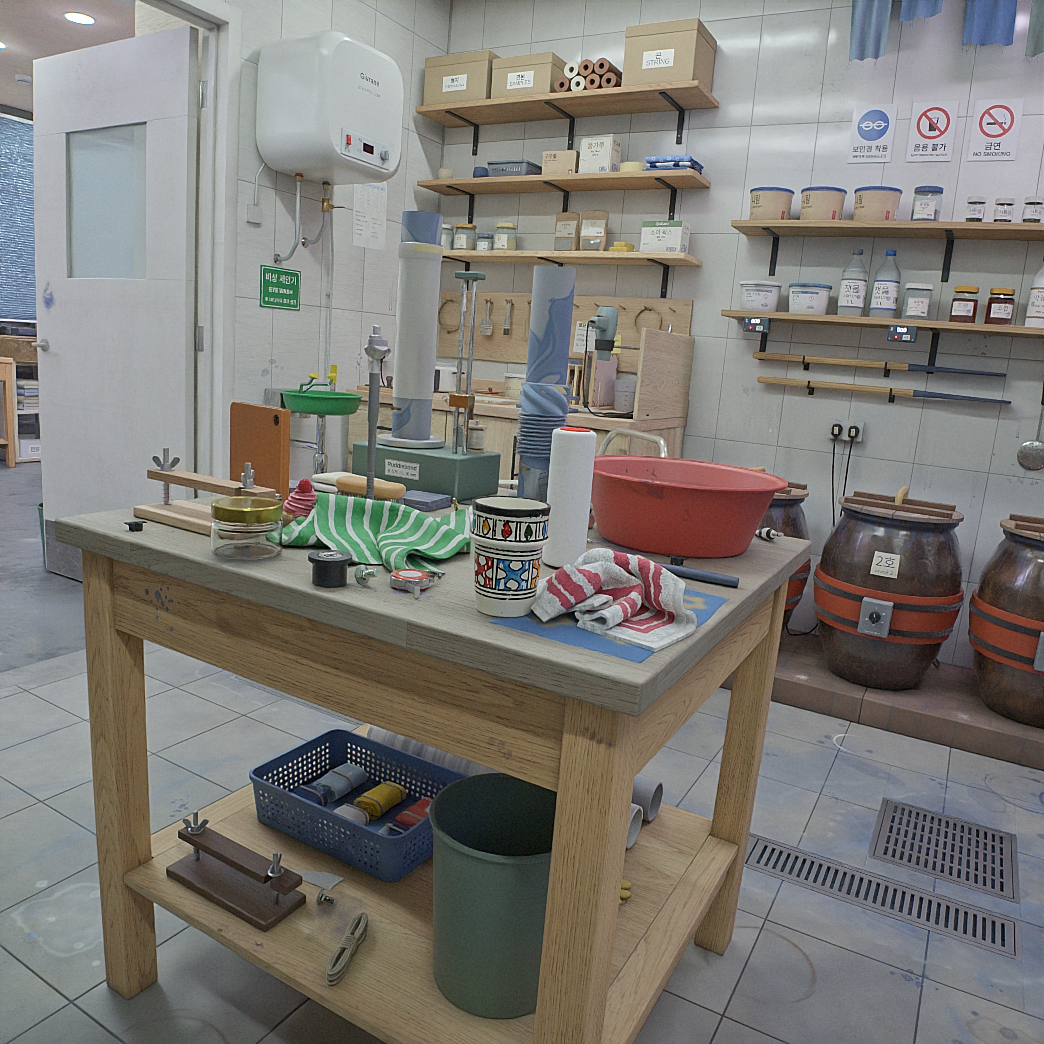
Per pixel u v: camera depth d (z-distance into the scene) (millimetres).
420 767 1499
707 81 3017
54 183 3098
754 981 1443
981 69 2642
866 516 2578
